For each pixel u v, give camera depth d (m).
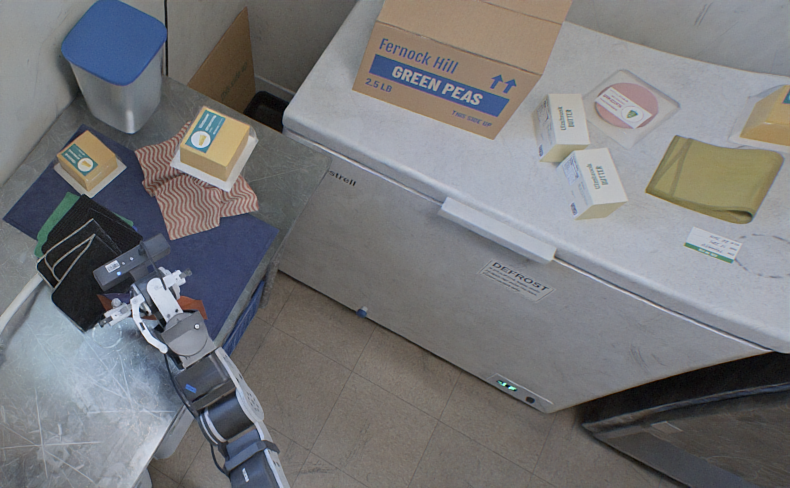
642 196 1.331
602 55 1.462
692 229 1.300
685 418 1.503
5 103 1.242
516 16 1.245
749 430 1.418
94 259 1.226
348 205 1.599
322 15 2.000
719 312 1.243
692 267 1.272
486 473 1.959
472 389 2.053
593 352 1.558
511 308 1.589
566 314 1.488
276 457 0.874
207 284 1.250
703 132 1.381
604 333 1.472
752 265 1.272
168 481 1.960
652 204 1.324
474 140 1.388
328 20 2.003
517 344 1.716
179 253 1.275
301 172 1.343
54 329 1.222
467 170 1.361
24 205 1.320
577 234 1.302
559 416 2.019
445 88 1.321
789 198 1.321
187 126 1.350
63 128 1.392
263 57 2.307
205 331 0.894
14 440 1.146
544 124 1.353
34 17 1.192
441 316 1.814
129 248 1.259
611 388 1.650
